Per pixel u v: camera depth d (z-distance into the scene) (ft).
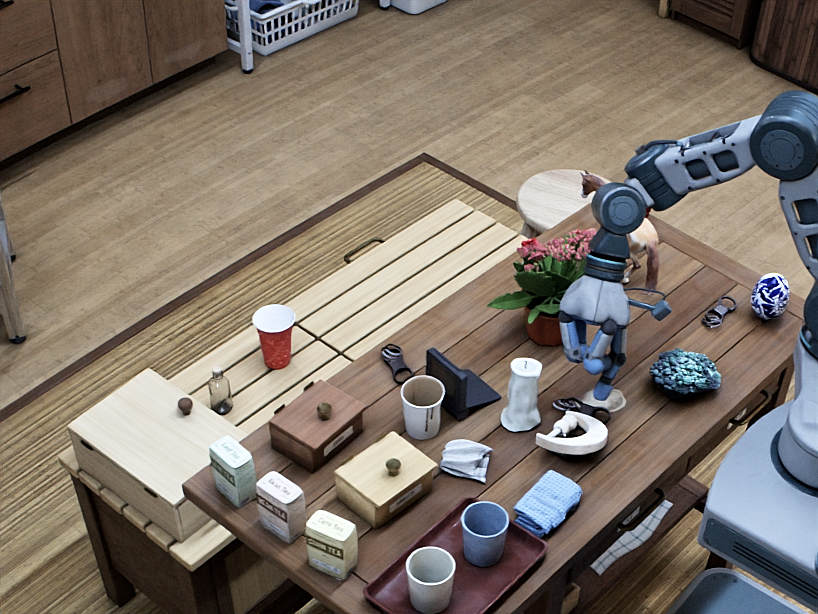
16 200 10.736
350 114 12.041
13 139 10.640
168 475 6.662
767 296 6.807
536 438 6.049
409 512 5.854
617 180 11.796
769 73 13.482
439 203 11.266
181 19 11.419
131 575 7.737
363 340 7.965
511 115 12.314
